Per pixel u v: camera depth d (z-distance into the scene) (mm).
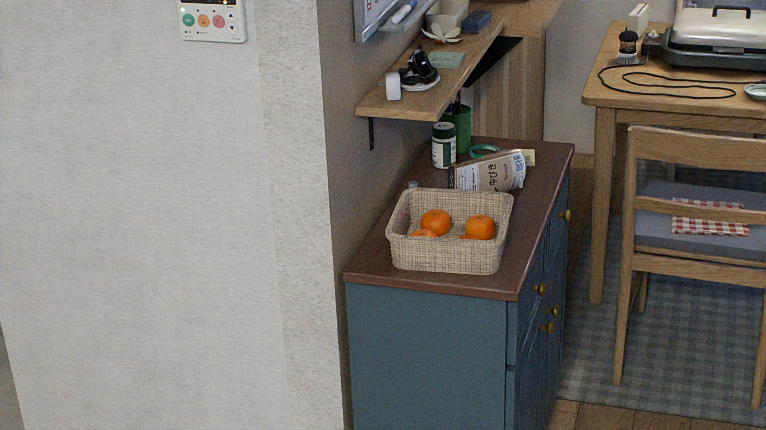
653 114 3192
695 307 3467
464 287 2098
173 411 2462
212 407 2422
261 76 2024
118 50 2091
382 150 2407
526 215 2354
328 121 2051
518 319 2143
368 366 2263
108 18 2066
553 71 4481
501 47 2976
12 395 3182
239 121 2080
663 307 3474
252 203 2153
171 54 2060
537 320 2407
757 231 2956
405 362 2231
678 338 3311
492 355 2161
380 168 2406
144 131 2154
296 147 2068
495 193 2283
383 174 2433
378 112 2176
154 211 2233
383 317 2198
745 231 2944
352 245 2268
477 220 2230
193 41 2034
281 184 2114
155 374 2429
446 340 2178
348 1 2092
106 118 2168
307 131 2046
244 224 2181
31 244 2371
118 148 2191
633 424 2953
